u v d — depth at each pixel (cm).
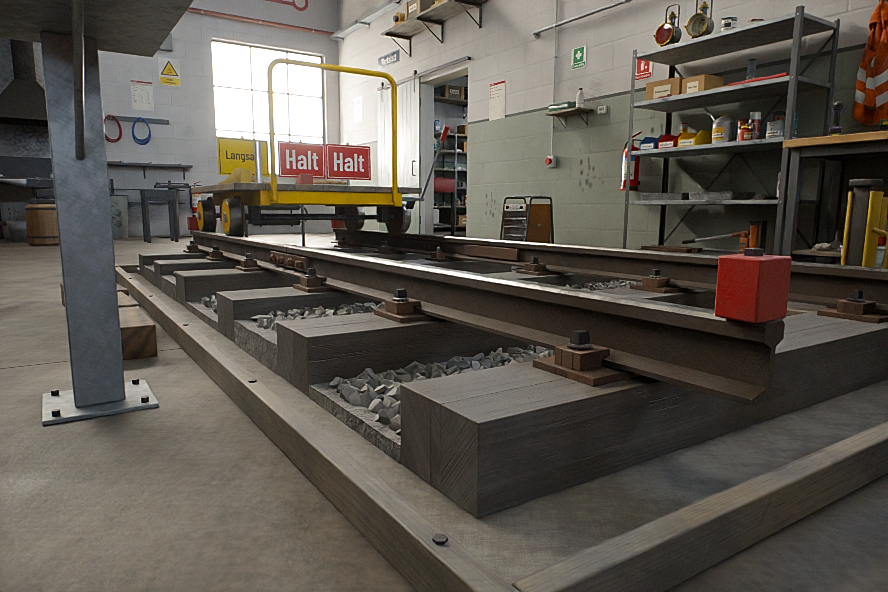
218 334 205.9
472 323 138.2
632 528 82.2
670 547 70.4
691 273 212.1
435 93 1126.5
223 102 987.8
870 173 396.7
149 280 347.1
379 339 145.9
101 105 127.8
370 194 349.0
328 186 333.3
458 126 1181.2
